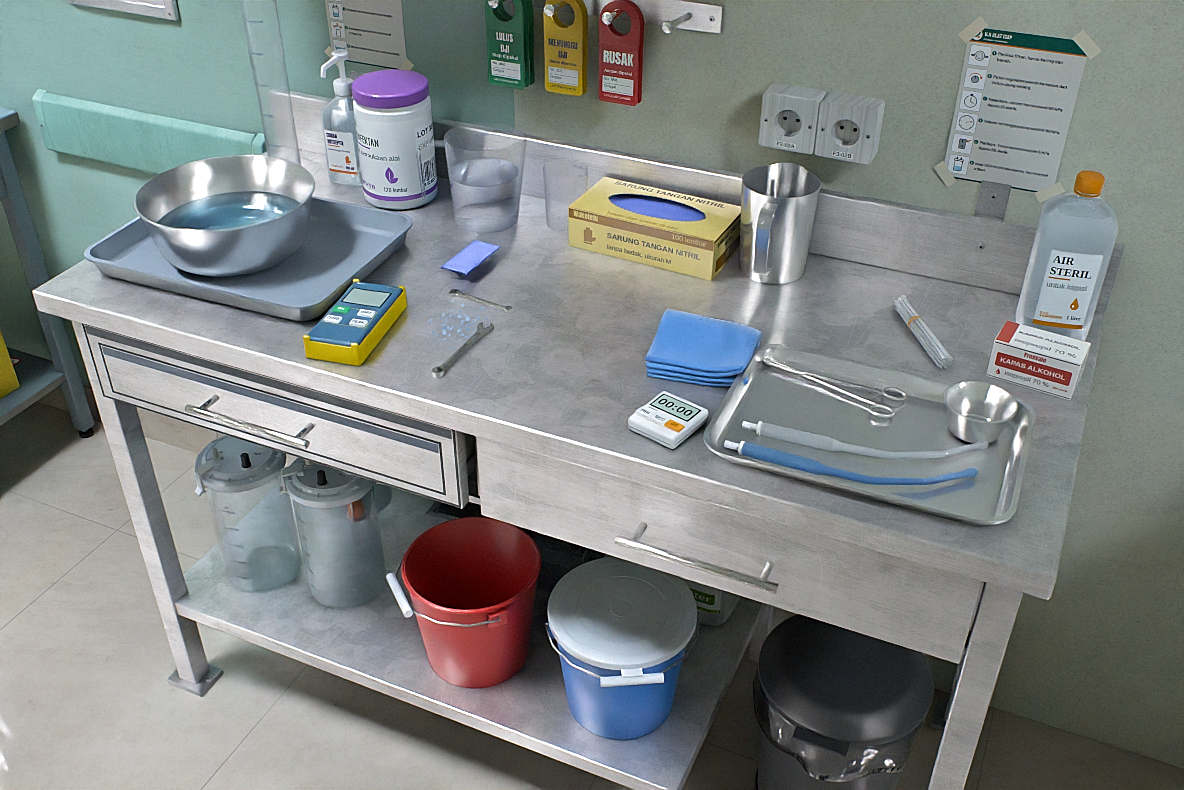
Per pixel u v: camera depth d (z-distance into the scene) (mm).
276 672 2182
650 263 1712
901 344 1541
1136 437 1716
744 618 1996
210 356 1564
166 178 1737
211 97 2121
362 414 1516
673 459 1340
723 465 1331
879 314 1603
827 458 1341
